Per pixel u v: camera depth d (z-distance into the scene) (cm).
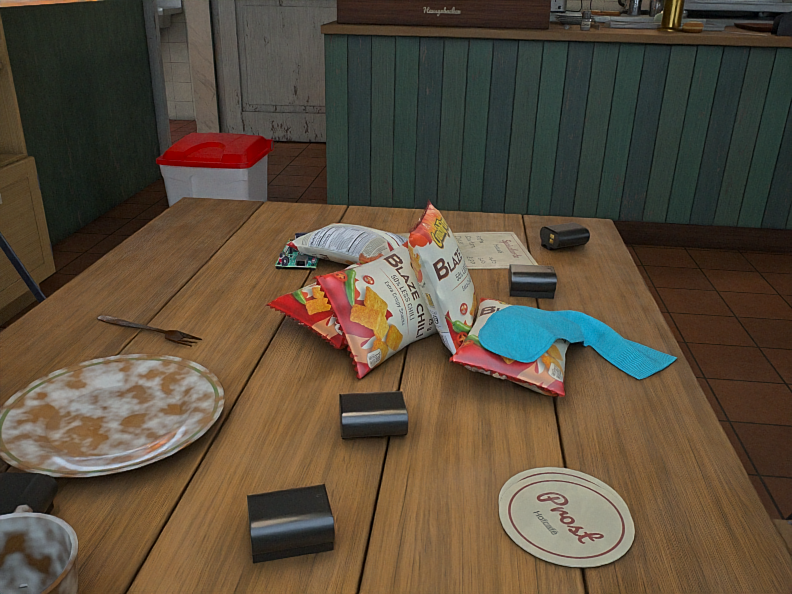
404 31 303.5
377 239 96.7
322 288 72.2
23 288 245.3
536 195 331.0
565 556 50.5
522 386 71.9
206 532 52.4
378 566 49.7
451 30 301.3
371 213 122.8
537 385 67.8
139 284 93.3
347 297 72.3
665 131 313.1
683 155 316.4
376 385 71.6
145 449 59.0
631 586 48.5
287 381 71.9
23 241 244.1
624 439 64.0
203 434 63.5
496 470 59.6
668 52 300.1
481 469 59.7
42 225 253.9
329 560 50.1
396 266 77.7
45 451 58.7
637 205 327.7
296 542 49.1
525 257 104.5
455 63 311.3
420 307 77.6
